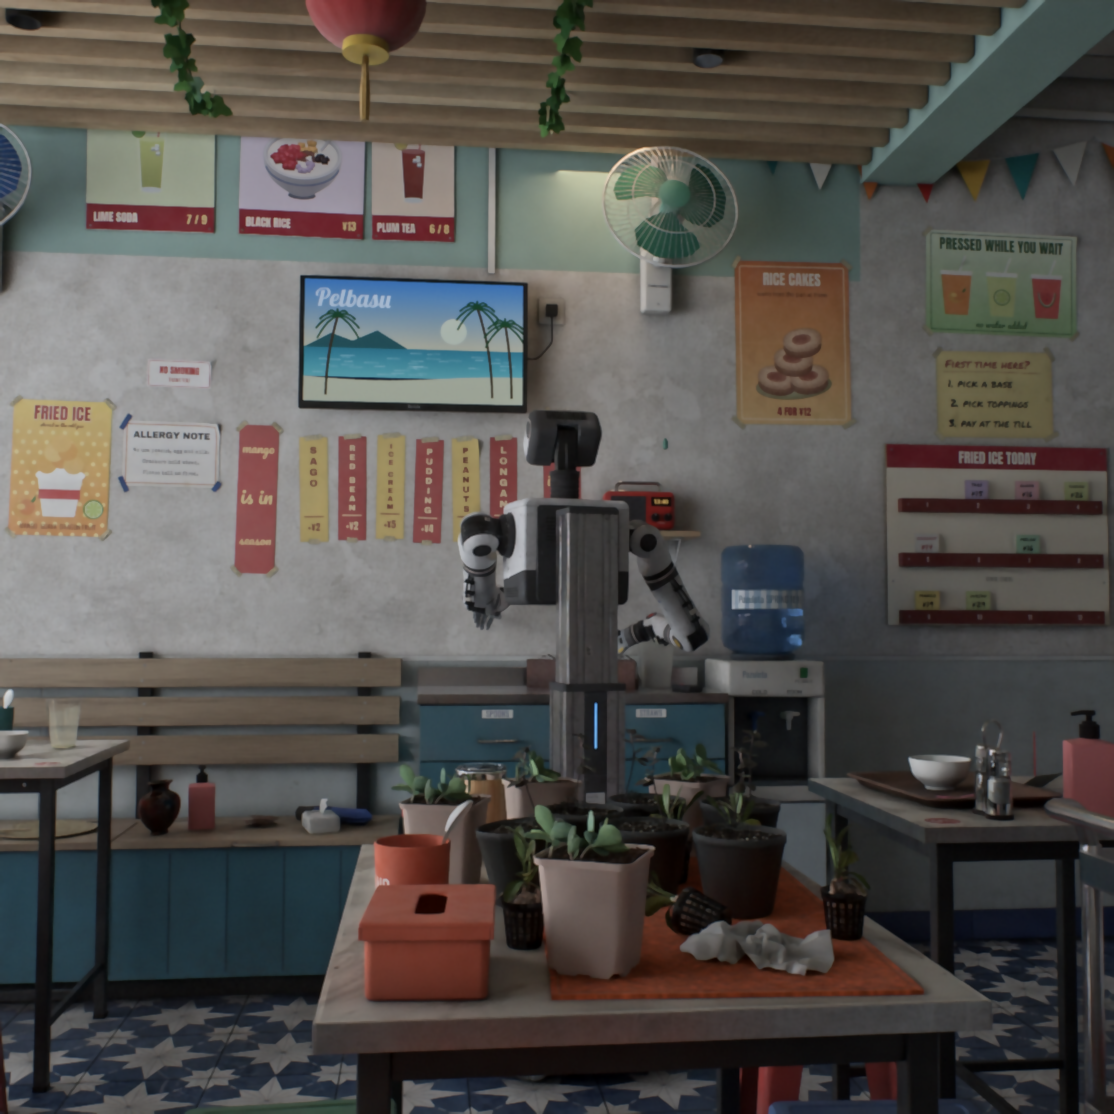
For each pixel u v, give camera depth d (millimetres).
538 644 3915
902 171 3995
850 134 3832
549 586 2968
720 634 3984
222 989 3403
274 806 3793
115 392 3804
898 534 4057
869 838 4003
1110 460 4169
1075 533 4128
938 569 4067
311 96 3527
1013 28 3039
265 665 3759
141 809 3398
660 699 3514
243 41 3195
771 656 3724
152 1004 3325
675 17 3160
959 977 3601
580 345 3980
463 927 1060
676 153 3945
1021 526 4108
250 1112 1525
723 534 4002
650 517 3875
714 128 3783
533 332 3964
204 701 3732
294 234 3886
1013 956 3827
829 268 4088
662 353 4010
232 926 3386
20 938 3321
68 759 2842
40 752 2986
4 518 3748
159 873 3371
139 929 3357
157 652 3779
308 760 3759
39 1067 2707
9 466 3757
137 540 3789
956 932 4016
